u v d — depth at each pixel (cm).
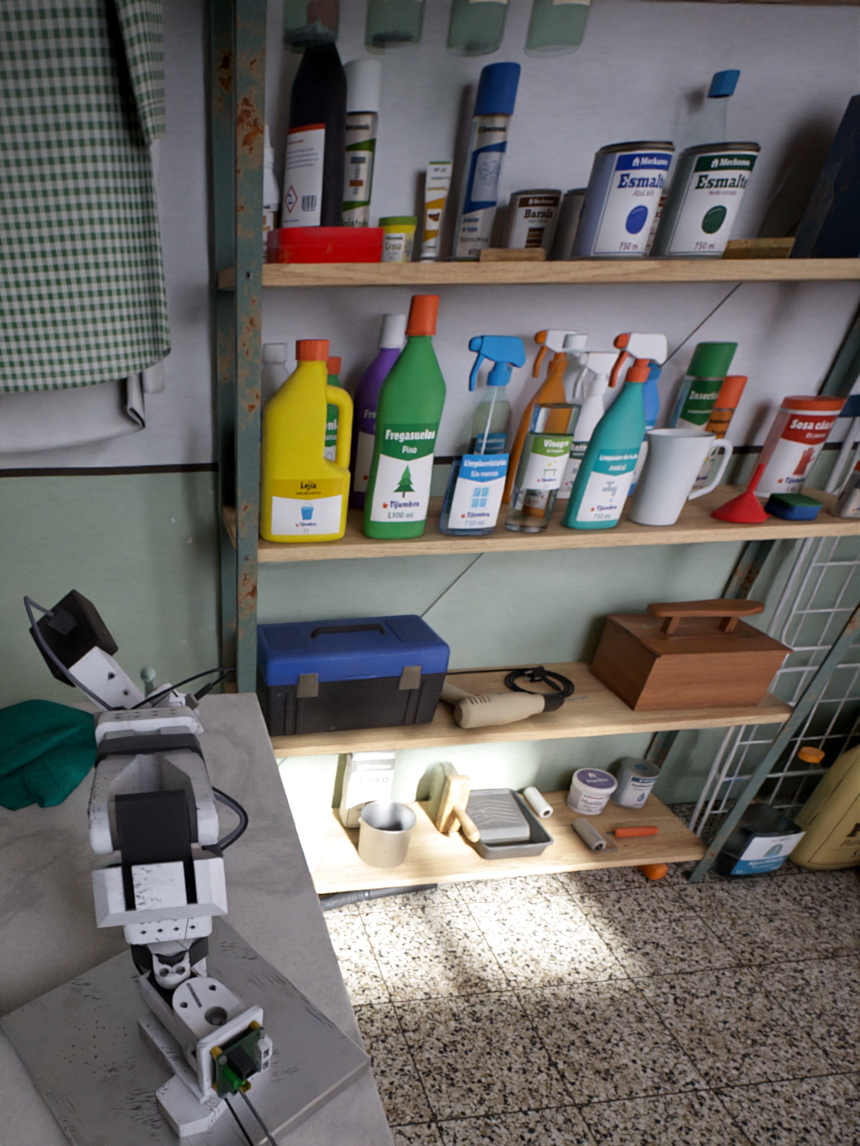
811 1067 142.5
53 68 72.6
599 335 130.2
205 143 107.1
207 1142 38.7
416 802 201.1
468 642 170.3
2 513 138.7
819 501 125.6
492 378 106.0
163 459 135.6
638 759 196.6
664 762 204.7
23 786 68.8
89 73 73.3
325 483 111.6
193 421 131.9
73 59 72.3
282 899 57.0
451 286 122.6
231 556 148.0
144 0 69.2
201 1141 38.8
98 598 152.3
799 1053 145.2
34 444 113.0
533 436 112.7
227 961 49.3
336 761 190.2
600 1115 134.6
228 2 96.9
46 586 149.3
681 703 153.8
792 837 179.3
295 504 113.4
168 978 38.5
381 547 117.5
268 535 117.5
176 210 111.8
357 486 133.3
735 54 107.5
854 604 176.1
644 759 196.8
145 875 24.9
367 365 129.1
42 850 62.3
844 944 169.6
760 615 175.1
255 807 67.3
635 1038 148.5
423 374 103.6
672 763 205.4
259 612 158.9
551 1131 132.1
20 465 133.4
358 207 106.7
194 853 30.5
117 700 42.7
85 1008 46.2
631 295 126.7
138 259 86.0
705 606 149.2
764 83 110.0
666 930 173.7
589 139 111.9
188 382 127.6
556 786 206.0
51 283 83.8
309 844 167.9
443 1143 130.6
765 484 139.7
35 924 54.9
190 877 25.9
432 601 162.0
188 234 113.9
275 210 107.2
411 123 108.4
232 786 70.3
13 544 142.8
